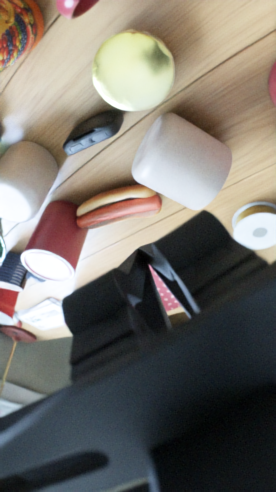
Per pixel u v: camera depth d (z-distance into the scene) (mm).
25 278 504
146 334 73
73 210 393
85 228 405
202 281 63
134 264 113
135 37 191
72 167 350
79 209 368
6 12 153
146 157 240
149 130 278
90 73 250
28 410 56
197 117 274
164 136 229
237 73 229
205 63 227
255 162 304
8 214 318
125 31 190
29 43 200
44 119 297
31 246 346
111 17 204
